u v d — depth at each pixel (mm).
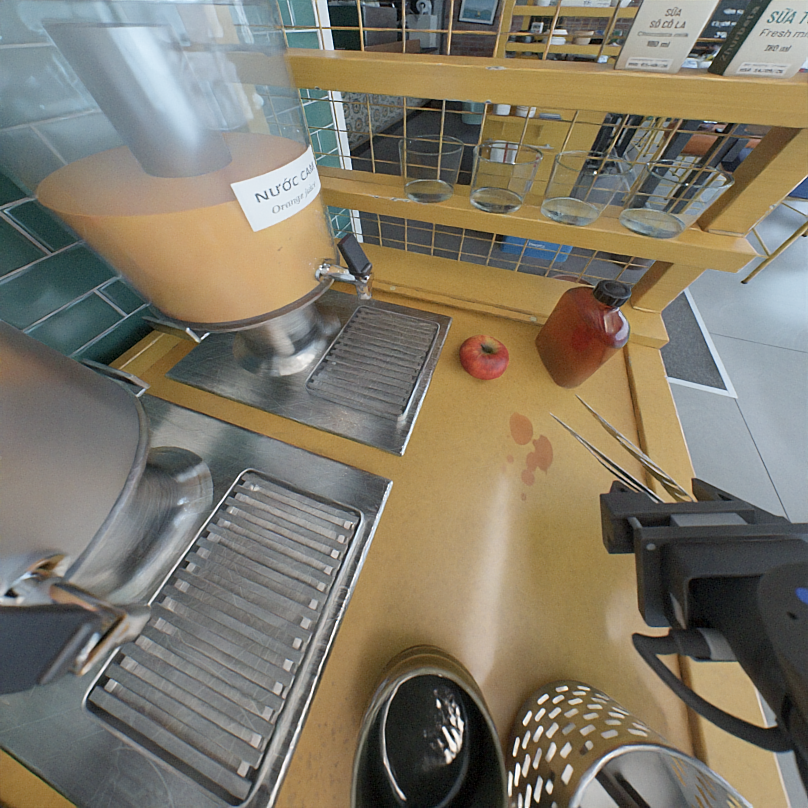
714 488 252
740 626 165
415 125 4073
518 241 1833
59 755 214
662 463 360
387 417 388
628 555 306
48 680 117
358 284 319
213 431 380
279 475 345
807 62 3579
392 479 353
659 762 220
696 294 1657
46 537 156
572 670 251
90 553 177
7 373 151
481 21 4442
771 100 258
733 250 360
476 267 597
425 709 232
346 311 536
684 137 1440
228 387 425
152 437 374
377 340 486
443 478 354
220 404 416
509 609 277
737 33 258
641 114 291
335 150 850
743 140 1376
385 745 220
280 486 335
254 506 321
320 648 252
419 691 238
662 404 415
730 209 366
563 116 1653
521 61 332
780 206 2457
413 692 237
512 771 206
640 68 279
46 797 208
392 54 367
